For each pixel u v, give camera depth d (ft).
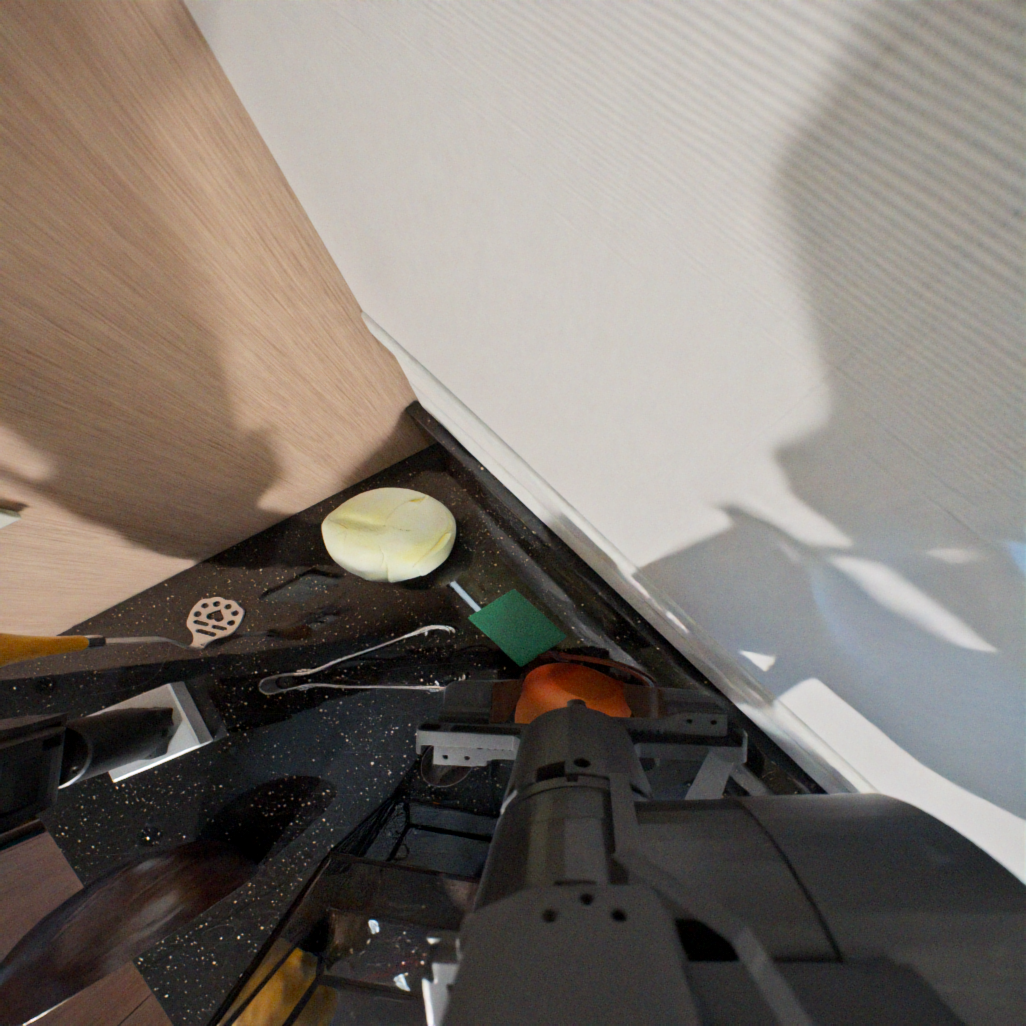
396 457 1.218
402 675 1.098
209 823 1.017
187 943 0.960
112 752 0.871
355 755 1.053
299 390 0.810
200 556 1.149
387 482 1.224
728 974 0.180
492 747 0.583
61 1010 2.496
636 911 0.179
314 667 1.103
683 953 0.168
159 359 0.621
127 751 0.904
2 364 0.526
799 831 0.258
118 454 0.729
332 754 1.053
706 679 0.876
